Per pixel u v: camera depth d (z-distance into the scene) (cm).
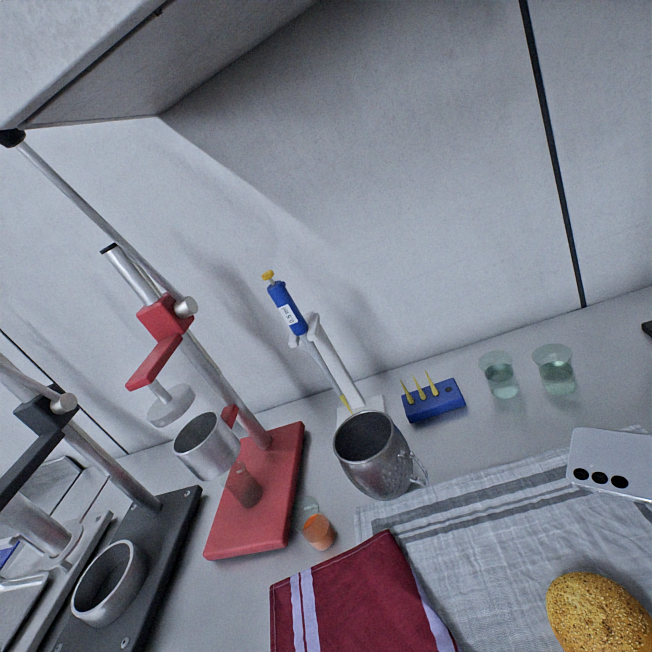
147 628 50.0
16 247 68.0
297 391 78.0
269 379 77.2
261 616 45.3
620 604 29.1
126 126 55.2
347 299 65.6
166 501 68.0
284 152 54.5
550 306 61.9
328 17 46.0
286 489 56.5
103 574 59.6
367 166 54.2
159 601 52.9
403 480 46.1
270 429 74.4
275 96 51.0
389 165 53.8
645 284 58.3
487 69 46.8
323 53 47.9
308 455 63.5
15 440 98.2
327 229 59.6
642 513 35.6
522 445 46.8
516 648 32.3
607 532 35.7
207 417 55.9
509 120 49.3
